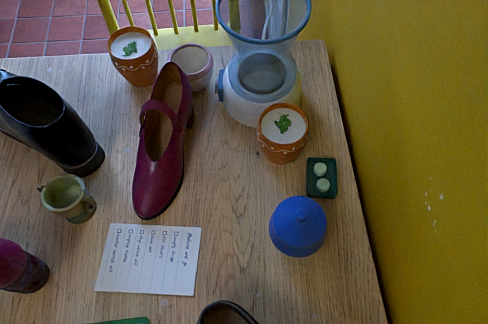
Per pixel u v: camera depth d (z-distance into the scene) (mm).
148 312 591
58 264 624
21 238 644
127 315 589
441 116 417
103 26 1900
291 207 585
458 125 387
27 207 668
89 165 674
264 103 682
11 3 1967
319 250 631
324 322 583
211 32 1261
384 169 590
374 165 632
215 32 1261
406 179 515
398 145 532
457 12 376
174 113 623
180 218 657
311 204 590
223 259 625
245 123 722
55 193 631
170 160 651
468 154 374
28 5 1962
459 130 386
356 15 667
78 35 1874
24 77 618
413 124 483
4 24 1905
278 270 617
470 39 359
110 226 649
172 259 624
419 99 463
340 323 582
